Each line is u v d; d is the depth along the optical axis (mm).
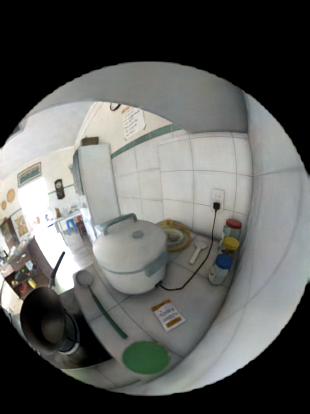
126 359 68
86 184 968
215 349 55
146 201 926
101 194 1133
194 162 483
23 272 714
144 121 542
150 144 628
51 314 181
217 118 176
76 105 537
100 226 1087
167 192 715
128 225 366
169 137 505
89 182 985
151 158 686
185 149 477
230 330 70
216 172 422
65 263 1612
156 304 296
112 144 937
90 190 1024
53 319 165
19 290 522
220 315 175
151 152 659
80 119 1085
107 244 278
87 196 1020
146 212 987
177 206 703
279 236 60
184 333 186
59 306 210
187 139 433
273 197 86
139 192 945
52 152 1874
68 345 107
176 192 662
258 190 198
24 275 706
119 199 1271
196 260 456
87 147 804
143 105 164
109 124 809
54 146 1632
